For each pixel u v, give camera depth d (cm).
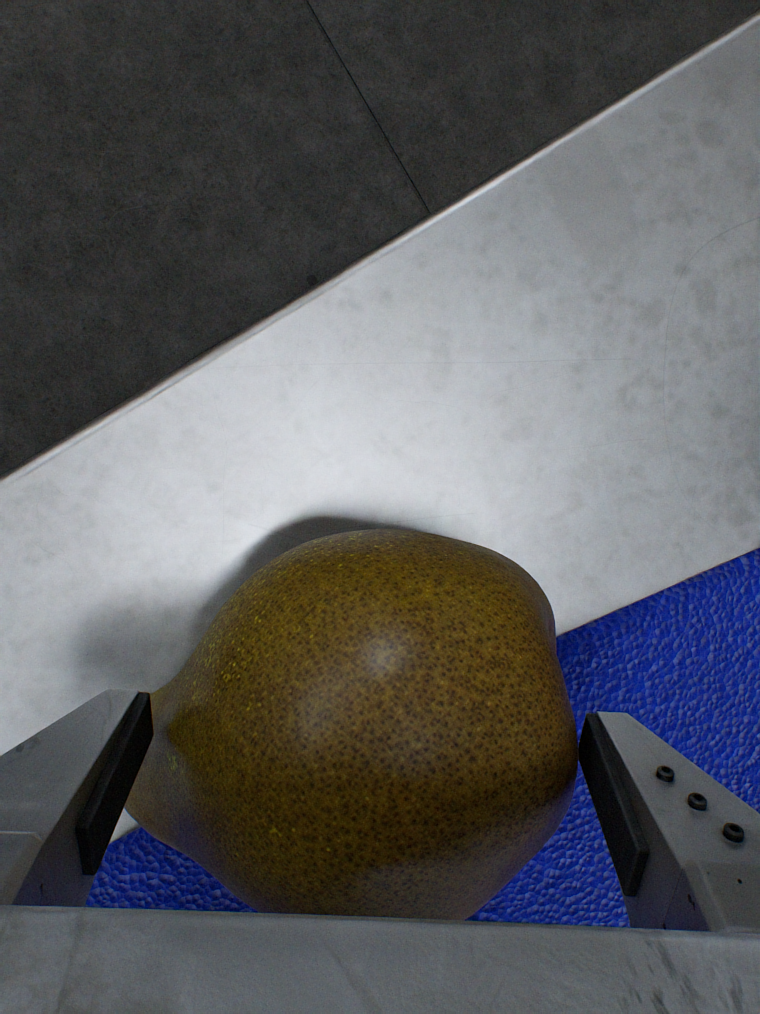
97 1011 6.4
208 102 101.9
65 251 100.5
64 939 7.0
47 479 16.9
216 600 17.6
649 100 18.4
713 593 19.3
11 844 9.0
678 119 18.5
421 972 6.9
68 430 102.1
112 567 17.2
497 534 18.5
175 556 17.4
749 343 19.2
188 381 17.2
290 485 17.7
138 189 101.4
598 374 18.6
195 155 102.1
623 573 19.1
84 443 17.0
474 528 18.4
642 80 110.5
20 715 17.2
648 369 18.8
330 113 104.4
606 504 18.9
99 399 102.4
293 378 17.5
